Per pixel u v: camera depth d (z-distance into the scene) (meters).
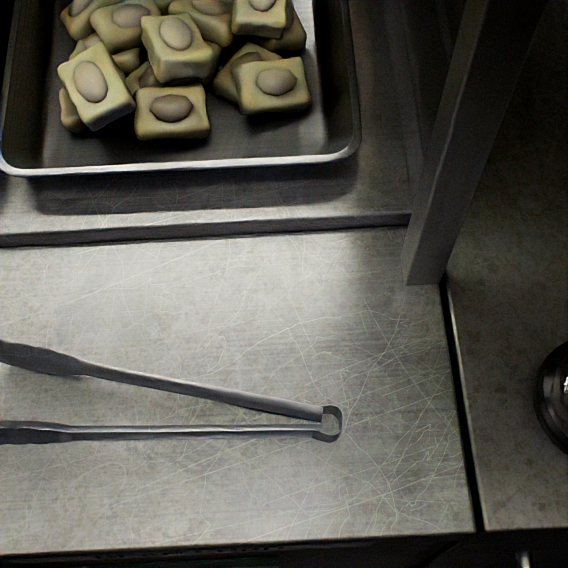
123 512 0.480
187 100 0.552
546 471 0.482
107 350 0.526
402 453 0.490
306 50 0.610
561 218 0.559
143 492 0.485
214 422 0.502
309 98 0.568
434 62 0.623
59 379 0.518
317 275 0.545
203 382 0.514
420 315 0.530
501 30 0.318
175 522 0.476
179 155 0.571
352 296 0.538
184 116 0.551
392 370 0.514
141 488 0.486
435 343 0.521
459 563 0.692
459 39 0.349
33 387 0.517
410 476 0.484
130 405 0.509
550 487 0.478
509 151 0.585
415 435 0.495
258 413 0.504
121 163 0.570
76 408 0.509
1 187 0.568
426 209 0.447
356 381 0.511
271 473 0.487
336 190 0.557
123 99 0.530
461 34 0.345
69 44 0.620
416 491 0.480
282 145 0.572
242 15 0.558
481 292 0.536
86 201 0.560
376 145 0.573
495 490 0.478
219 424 0.502
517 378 0.509
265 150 0.570
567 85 0.609
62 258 0.558
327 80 0.588
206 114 0.560
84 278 0.550
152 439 0.499
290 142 0.573
